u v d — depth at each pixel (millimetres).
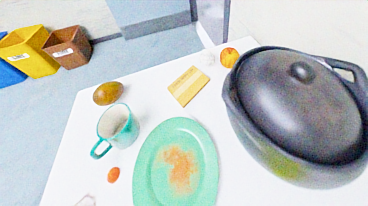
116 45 1770
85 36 1741
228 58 514
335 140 211
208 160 335
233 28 856
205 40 1703
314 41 407
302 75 243
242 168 331
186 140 377
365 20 294
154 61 1516
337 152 209
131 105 467
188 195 302
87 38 1763
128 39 1816
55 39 1511
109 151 376
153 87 511
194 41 1708
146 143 370
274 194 296
